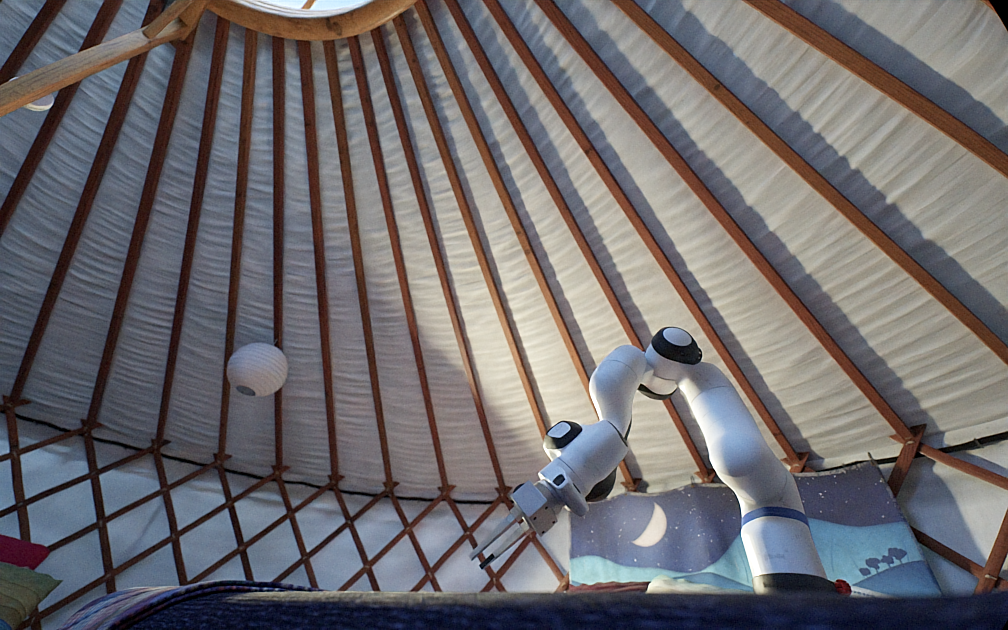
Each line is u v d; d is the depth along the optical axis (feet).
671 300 6.327
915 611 0.658
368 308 8.050
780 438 6.442
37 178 6.982
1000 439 5.046
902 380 5.490
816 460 6.467
